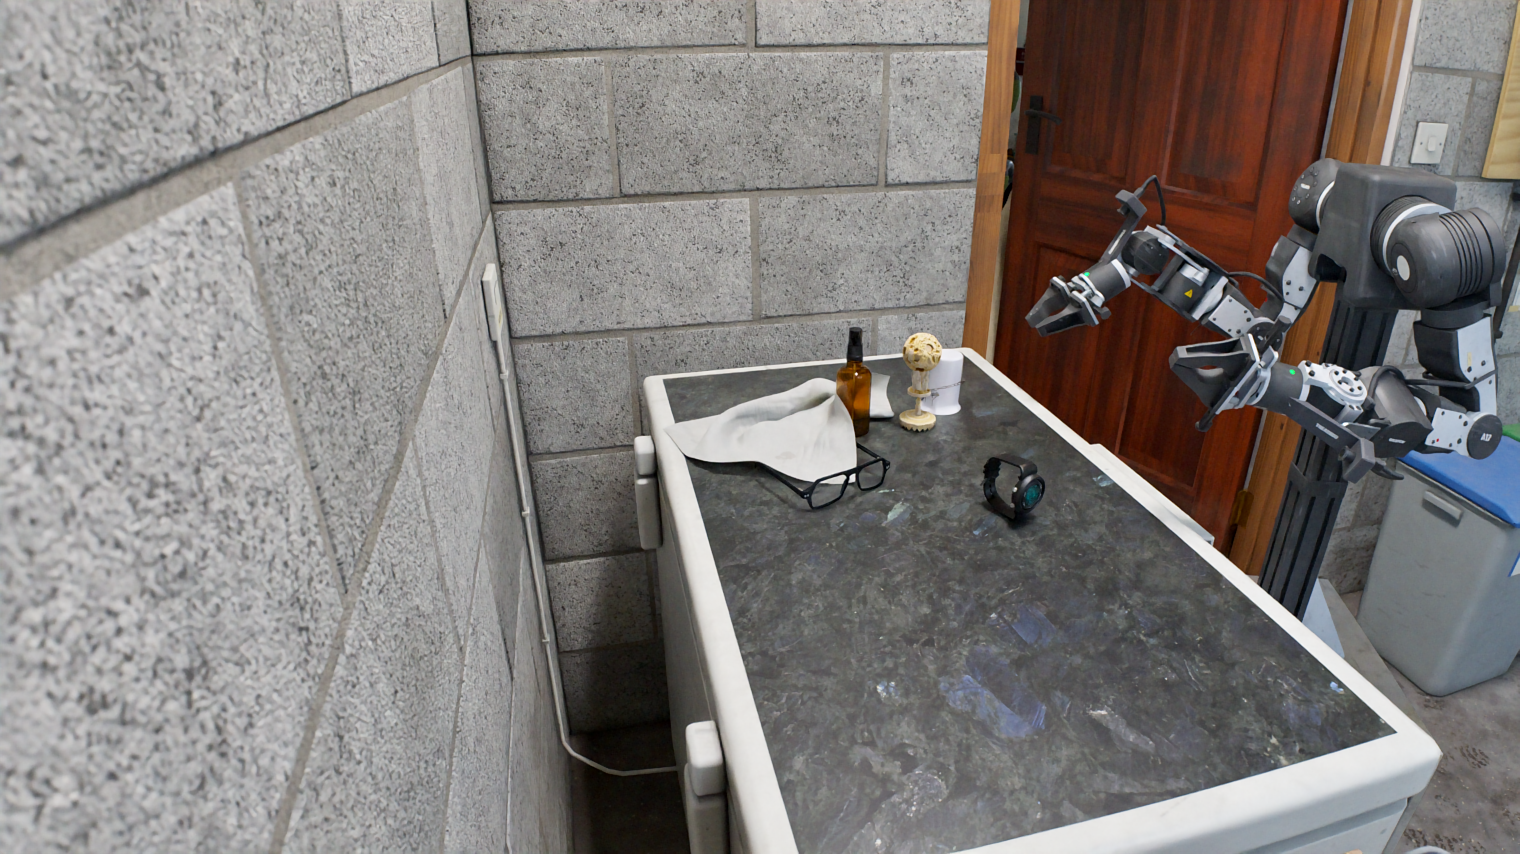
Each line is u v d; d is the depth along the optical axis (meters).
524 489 1.418
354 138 0.531
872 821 0.642
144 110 0.254
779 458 1.169
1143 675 0.781
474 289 1.055
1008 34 1.443
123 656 0.218
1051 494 1.081
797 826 0.639
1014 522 1.022
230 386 0.313
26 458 0.185
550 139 1.327
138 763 0.217
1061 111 2.324
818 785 0.674
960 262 1.576
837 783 0.675
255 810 0.287
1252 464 2.232
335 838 0.363
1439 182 0.982
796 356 1.582
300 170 0.417
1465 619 1.777
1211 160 2.009
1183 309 1.269
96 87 0.224
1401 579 1.937
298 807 0.328
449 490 0.753
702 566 0.944
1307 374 0.919
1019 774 0.681
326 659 0.387
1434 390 2.014
